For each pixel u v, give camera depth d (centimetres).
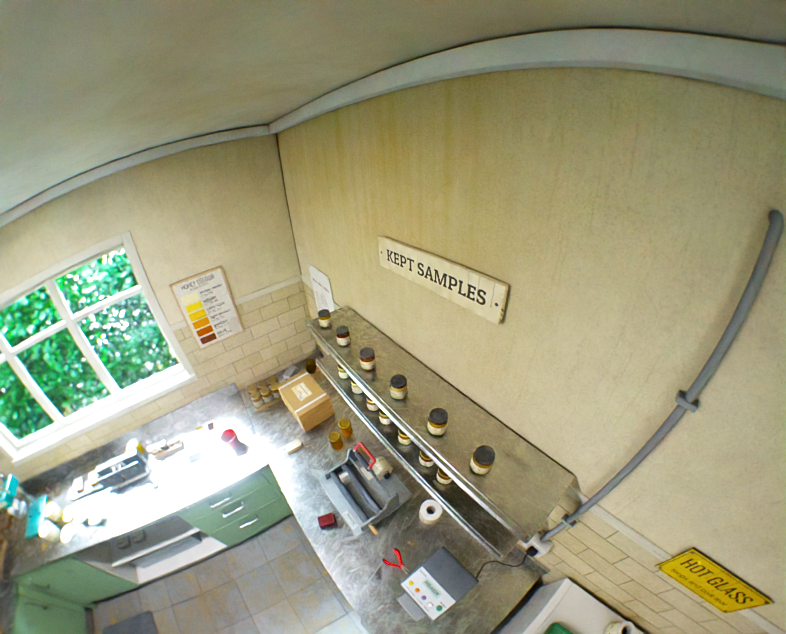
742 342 22.2
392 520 109.3
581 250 41.8
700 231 24.6
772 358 17.9
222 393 170.8
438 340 85.7
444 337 82.7
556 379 55.0
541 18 23.3
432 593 72.9
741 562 18.1
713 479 27.1
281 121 109.7
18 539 50.7
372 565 92.1
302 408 148.3
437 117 54.1
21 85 9.7
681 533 32.4
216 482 121.8
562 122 35.2
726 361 24.9
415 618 70.4
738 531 20.5
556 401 56.7
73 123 27.9
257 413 163.6
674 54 15.2
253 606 117.6
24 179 37.1
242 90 54.0
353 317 123.3
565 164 38.1
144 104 38.7
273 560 148.3
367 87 60.2
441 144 56.6
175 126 70.3
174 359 239.4
